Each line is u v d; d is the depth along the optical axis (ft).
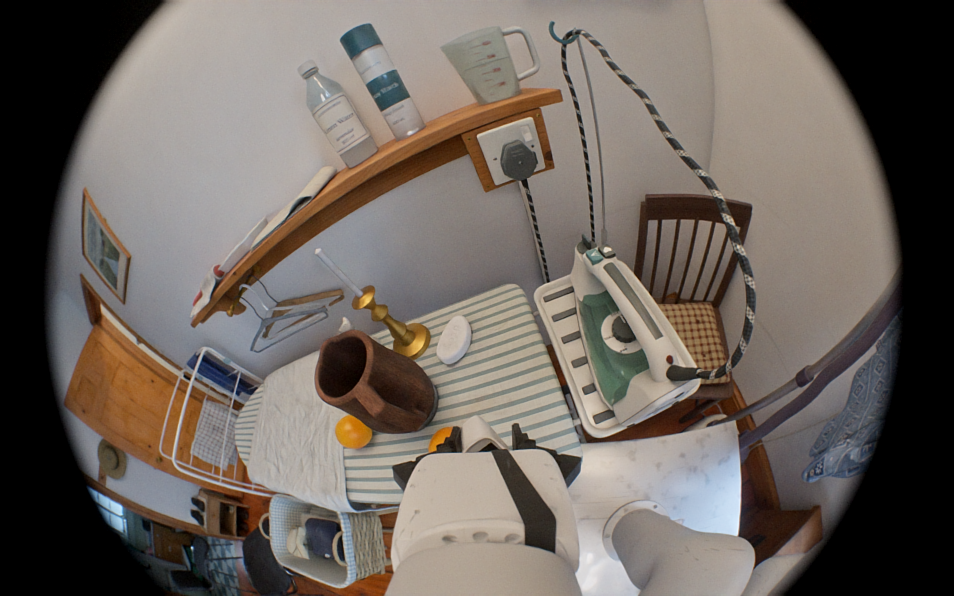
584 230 2.164
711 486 0.716
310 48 0.763
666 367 0.621
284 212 1.247
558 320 1.395
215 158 1.005
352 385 1.133
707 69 0.885
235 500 3.626
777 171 0.824
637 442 1.119
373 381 0.872
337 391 0.997
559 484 0.356
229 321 2.208
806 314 0.852
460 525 0.224
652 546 0.399
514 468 0.406
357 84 1.041
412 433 1.217
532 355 1.270
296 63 0.803
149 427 2.023
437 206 1.797
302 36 0.678
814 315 0.748
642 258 2.120
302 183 1.418
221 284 1.272
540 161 1.090
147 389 2.429
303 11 0.542
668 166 1.687
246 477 4.344
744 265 0.295
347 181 1.031
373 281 2.226
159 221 1.042
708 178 0.353
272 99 0.915
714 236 2.025
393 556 0.225
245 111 0.885
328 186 1.141
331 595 1.932
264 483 1.216
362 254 1.987
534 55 0.829
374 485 1.068
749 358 1.765
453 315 1.650
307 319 1.950
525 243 2.189
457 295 2.549
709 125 1.311
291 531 1.470
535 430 1.023
